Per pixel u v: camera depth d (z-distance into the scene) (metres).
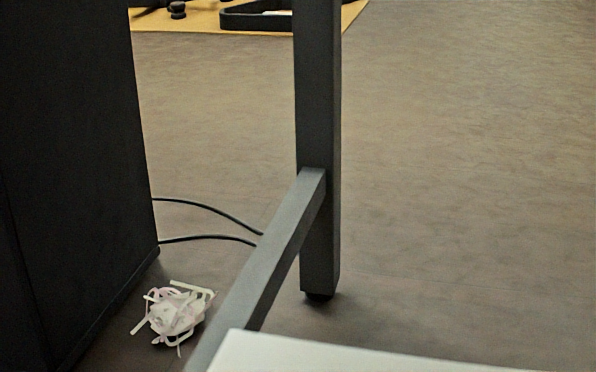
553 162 1.037
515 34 1.763
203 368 0.401
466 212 0.901
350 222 0.885
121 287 0.711
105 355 0.652
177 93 1.363
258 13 1.951
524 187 0.963
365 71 1.467
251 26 1.778
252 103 1.297
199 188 0.981
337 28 0.602
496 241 0.833
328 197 0.665
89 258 0.640
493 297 0.728
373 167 1.033
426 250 0.820
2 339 0.577
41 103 0.539
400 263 0.796
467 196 0.942
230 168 1.039
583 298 0.717
